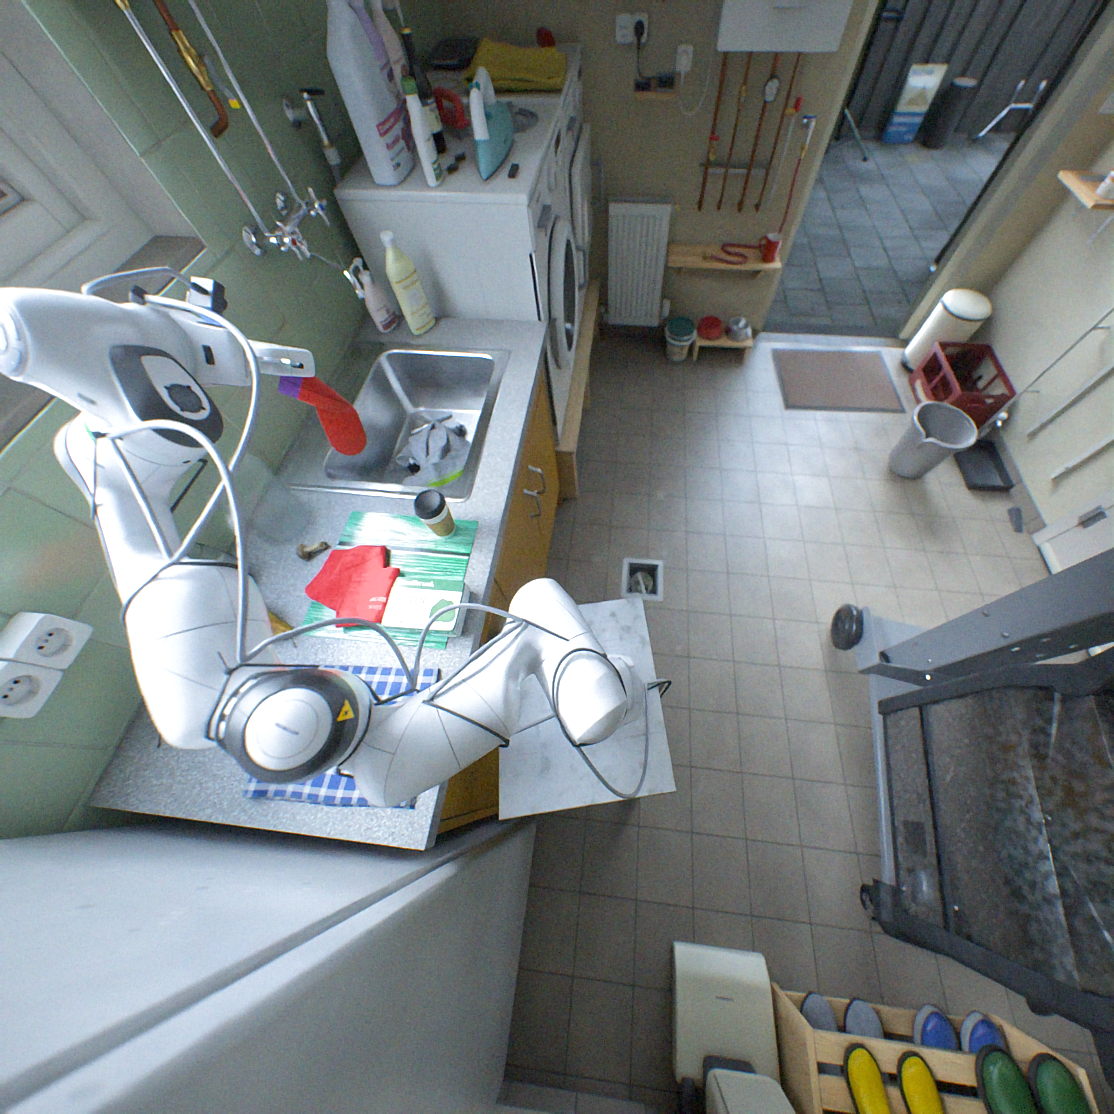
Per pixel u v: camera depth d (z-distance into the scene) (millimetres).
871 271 2907
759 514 1962
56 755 610
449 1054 641
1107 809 744
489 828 1076
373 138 936
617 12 1513
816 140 1756
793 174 1860
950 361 2247
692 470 2095
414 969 493
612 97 1707
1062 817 800
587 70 1648
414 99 890
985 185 2484
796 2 1248
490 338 1174
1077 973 721
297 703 364
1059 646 1013
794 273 2910
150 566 409
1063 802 805
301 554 820
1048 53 3426
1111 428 1596
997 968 849
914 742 1220
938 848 1072
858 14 1465
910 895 1122
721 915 1272
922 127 3871
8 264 609
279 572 832
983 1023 1083
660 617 1729
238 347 499
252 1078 263
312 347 1042
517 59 1388
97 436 407
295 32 930
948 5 3292
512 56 1389
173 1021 245
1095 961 705
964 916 952
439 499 775
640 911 1280
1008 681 955
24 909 358
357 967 373
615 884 1312
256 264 874
